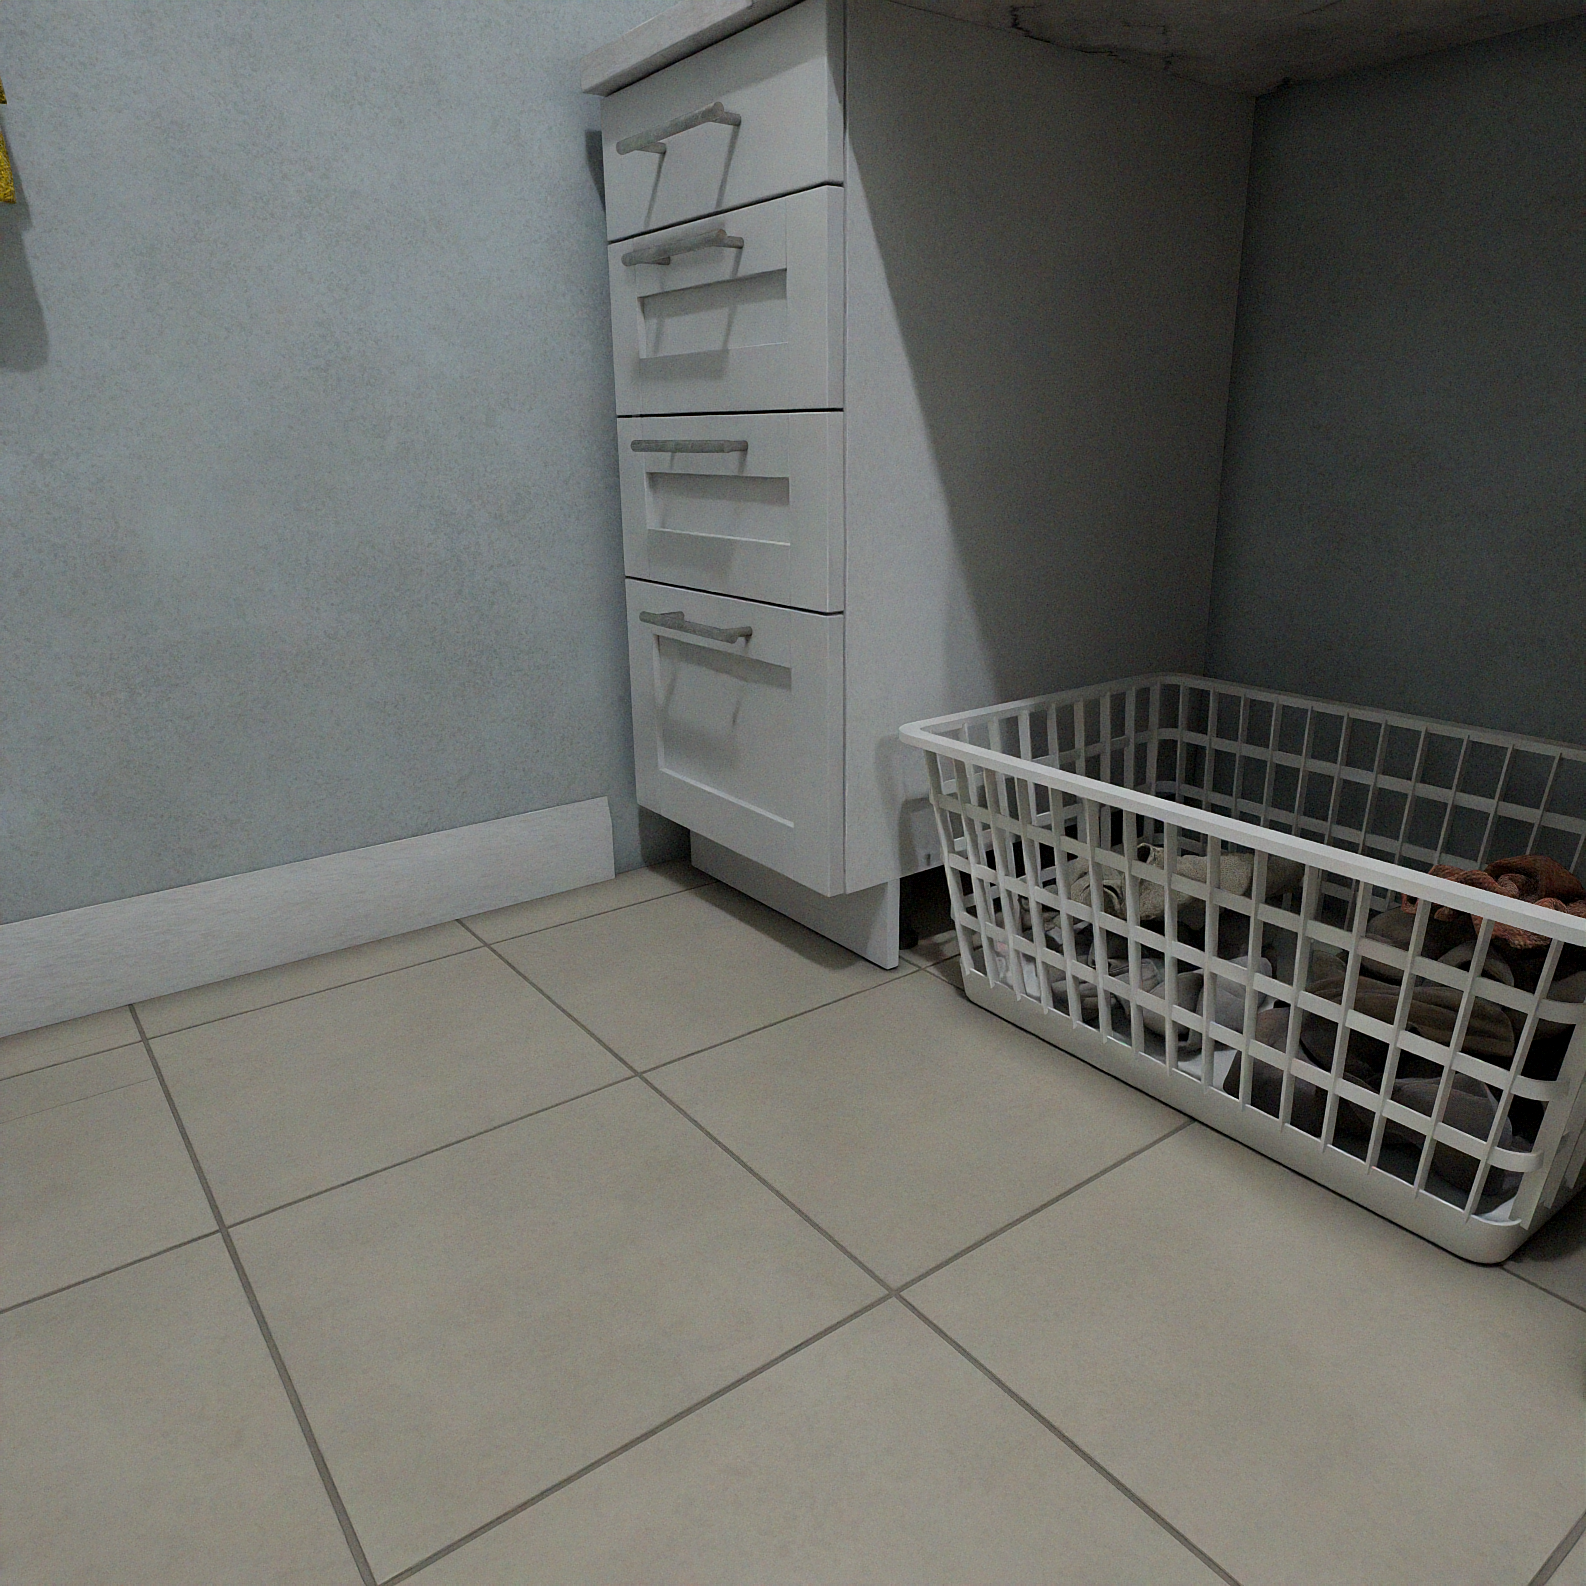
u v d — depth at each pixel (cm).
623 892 140.9
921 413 105.4
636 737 138.2
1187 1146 89.9
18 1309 74.7
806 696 109.2
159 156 101.7
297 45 106.0
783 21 94.9
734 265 106.2
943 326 104.7
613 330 125.5
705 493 118.4
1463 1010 70.9
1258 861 79.7
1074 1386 67.6
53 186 97.8
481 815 133.9
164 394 105.9
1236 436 131.7
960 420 108.4
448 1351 70.8
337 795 123.5
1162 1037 101.6
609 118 118.6
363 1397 67.5
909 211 99.6
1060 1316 72.9
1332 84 116.5
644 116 113.5
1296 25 101.0
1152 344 122.0
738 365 108.4
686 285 112.9
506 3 115.9
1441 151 109.7
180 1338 72.2
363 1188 86.2
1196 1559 57.3
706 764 128.0
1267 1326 71.9
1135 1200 83.8
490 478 125.7
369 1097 98.1
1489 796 116.7
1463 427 112.5
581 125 123.0
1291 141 120.8
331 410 114.6
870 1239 80.1
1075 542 121.7
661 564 126.3
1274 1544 57.9
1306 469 125.8
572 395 129.1
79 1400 67.6
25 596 103.0
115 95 98.9
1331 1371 68.5
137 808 112.2
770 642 112.4
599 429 131.9
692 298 114.0
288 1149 91.1
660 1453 63.6
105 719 108.9
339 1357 70.5
